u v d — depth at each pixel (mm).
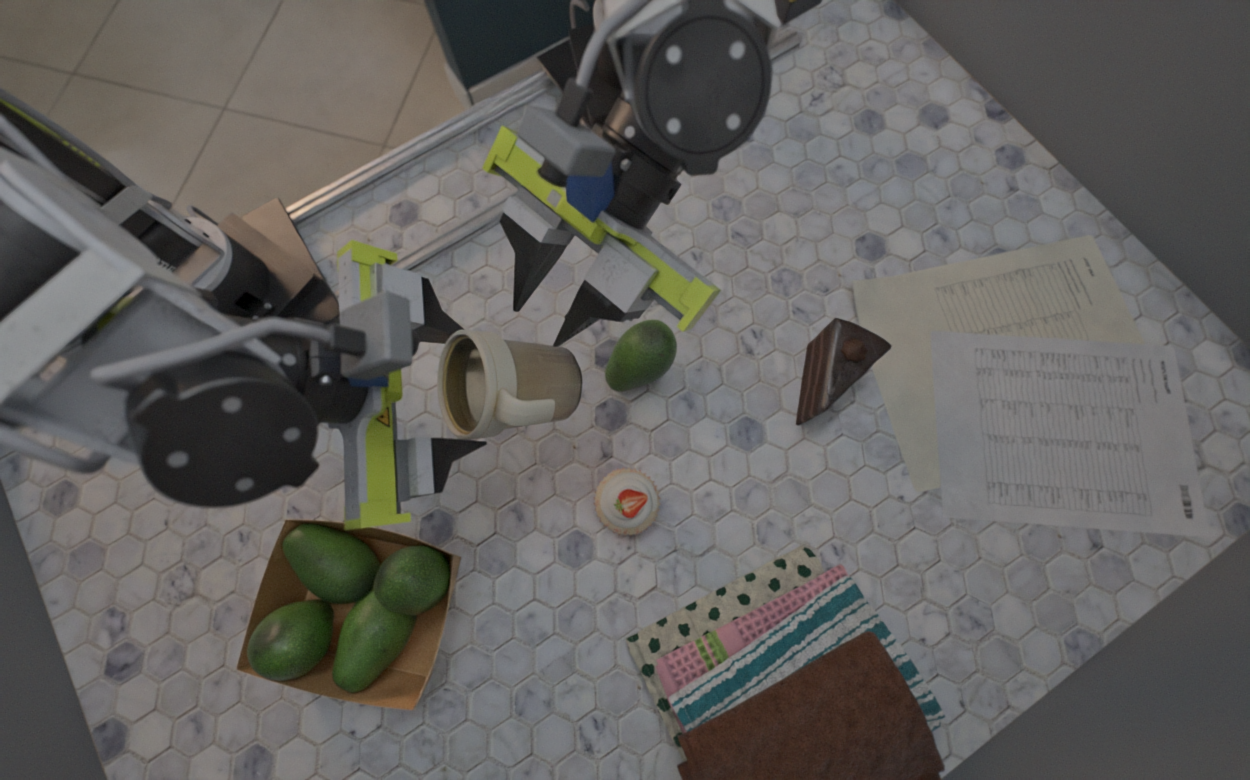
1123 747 424
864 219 653
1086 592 544
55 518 587
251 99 1806
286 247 632
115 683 544
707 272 641
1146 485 568
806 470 581
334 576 503
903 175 667
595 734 523
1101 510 563
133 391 201
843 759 469
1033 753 470
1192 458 574
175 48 1867
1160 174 584
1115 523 559
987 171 665
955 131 680
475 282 644
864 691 477
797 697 472
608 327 626
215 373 208
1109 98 586
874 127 685
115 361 209
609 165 283
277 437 228
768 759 466
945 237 645
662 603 551
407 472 338
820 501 572
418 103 1787
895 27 722
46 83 1842
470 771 518
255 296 587
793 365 610
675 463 586
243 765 523
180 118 1794
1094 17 559
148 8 1914
